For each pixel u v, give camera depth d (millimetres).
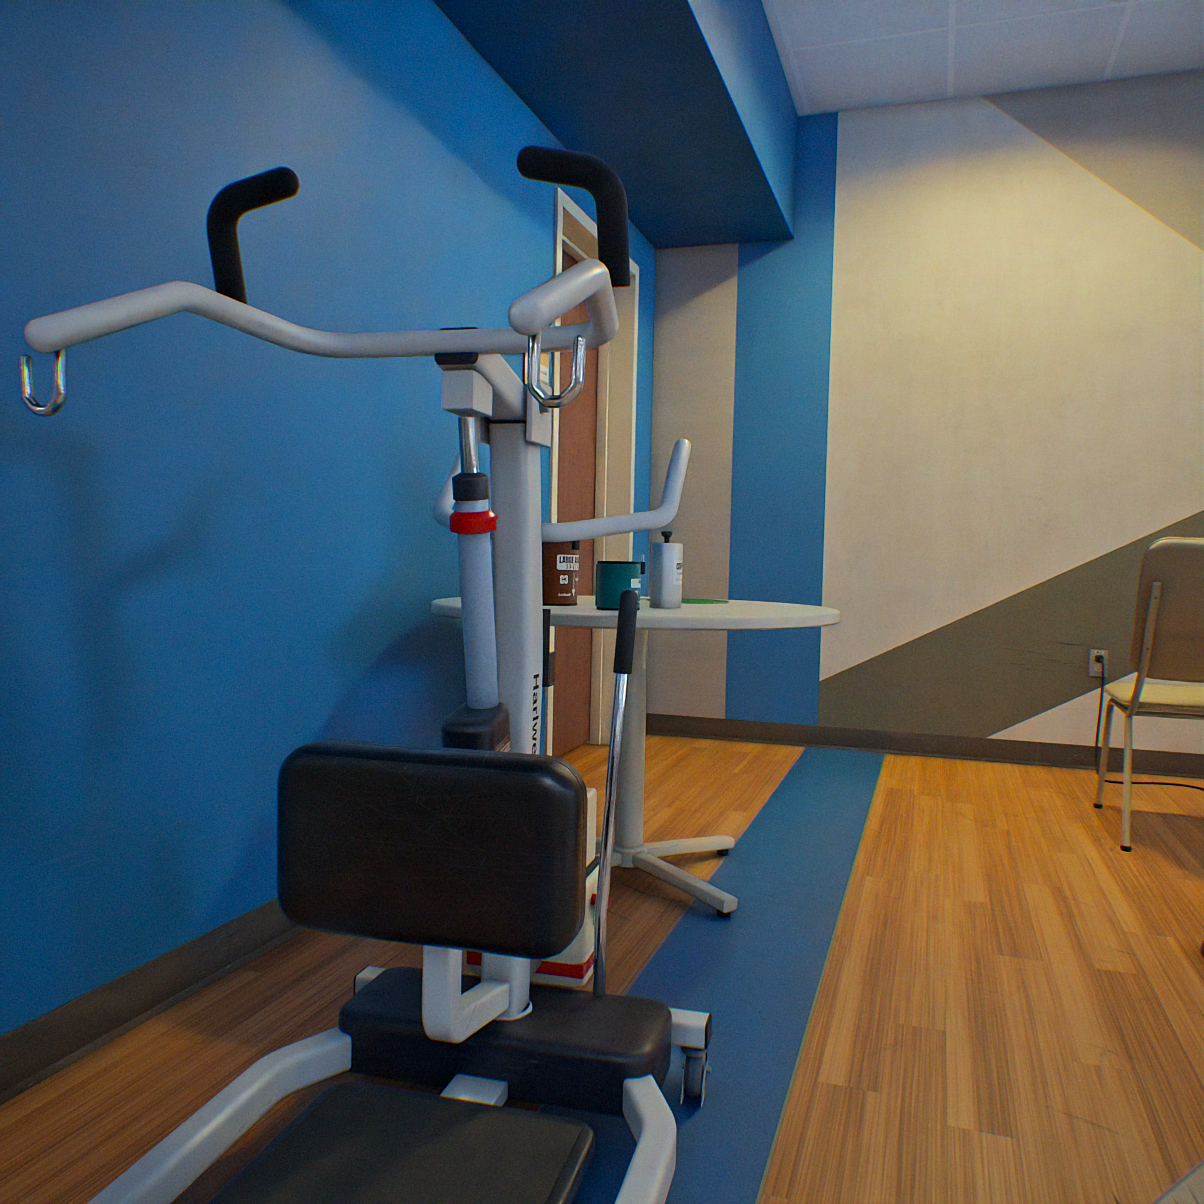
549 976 1615
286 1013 1860
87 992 1700
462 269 2907
